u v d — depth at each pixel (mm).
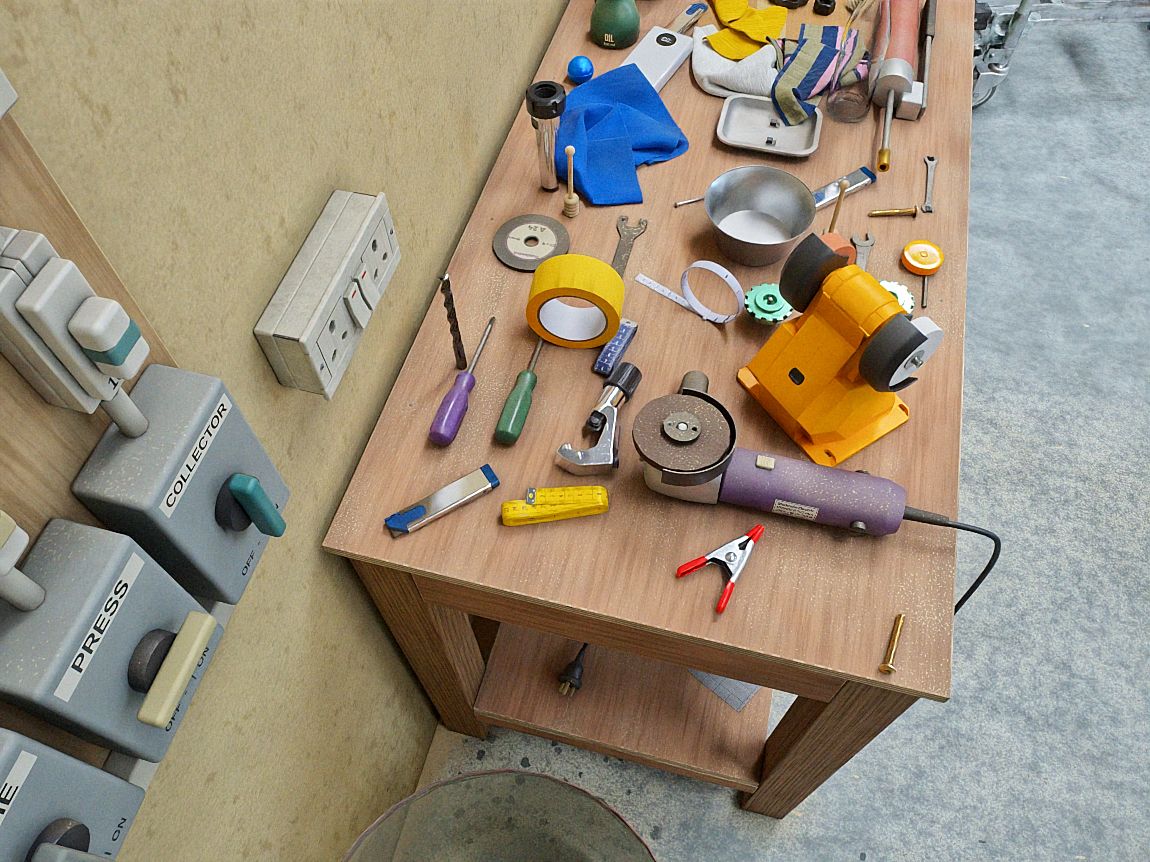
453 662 1256
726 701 1451
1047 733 1626
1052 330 2130
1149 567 1798
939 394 1025
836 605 890
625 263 1137
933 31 1354
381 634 1223
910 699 901
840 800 1572
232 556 626
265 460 645
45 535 507
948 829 1542
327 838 1177
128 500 519
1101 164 2439
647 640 954
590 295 982
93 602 487
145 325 565
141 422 538
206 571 598
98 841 535
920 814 1556
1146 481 1905
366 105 847
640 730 1430
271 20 664
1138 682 1673
